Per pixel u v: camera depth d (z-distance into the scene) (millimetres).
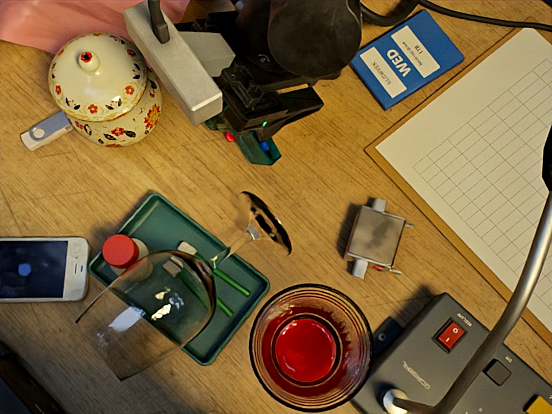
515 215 597
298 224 603
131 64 537
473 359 326
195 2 667
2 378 512
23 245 593
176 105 637
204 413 560
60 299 578
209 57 427
